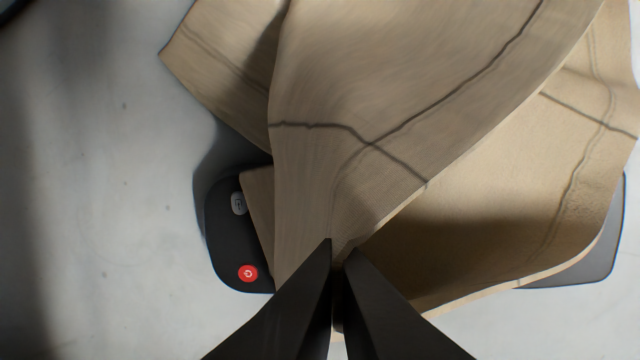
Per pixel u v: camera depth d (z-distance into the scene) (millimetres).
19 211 283
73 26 246
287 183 178
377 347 79
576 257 187
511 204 224
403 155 135
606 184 216
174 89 253
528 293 273
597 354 282
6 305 306
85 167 270
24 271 296
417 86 166
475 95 159
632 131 213
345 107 154
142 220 277
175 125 259
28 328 310
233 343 81
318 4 211
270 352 78
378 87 164
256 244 246
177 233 278
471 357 76
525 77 163
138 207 275
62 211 280
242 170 243
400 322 86
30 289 300
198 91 249
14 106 262
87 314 301
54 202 279
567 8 180
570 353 283
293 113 176
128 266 287
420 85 166
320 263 110
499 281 169
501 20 186
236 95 246
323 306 102
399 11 208
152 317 297
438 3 202
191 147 262
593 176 219
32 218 283
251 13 227
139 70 251
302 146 164
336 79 171
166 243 280
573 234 207
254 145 259
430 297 156
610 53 226
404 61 182
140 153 265
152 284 290
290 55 198
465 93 161
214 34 236
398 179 127
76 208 279
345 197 125
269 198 232
